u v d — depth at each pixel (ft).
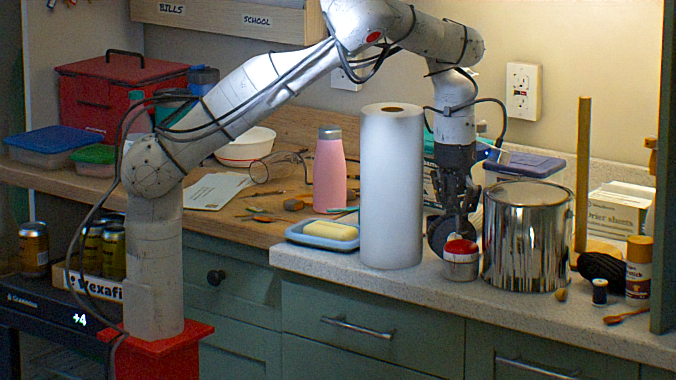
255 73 7.756
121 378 8.217
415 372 8.685
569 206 8.339
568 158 10.021
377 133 8.580
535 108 10.087
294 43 11.042
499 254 8.354
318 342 9.111
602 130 9.899
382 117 8.549
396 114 8.601
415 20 8.118
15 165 10.908
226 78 7.856
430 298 8.433
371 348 8.857
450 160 8.644
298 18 10.982
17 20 13.071
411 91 10.790
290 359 9.265
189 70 11.055
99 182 10.476
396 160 8.586
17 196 12.563
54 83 11.607
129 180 7.869
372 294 8.789
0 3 12.896
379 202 8.652
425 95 10.721
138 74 11.110
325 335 9.060
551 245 8.290
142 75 11.076
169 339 8.083
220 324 9.900
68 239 11.923
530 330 8.059
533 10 10.075
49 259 11.783
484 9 10.308
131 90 10.976
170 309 8.078
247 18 11.280
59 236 11.841
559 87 10.046
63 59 11.653
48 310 10.855
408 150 8.595
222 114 7.781
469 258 8.484
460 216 8.742
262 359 9.718
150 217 8.010
